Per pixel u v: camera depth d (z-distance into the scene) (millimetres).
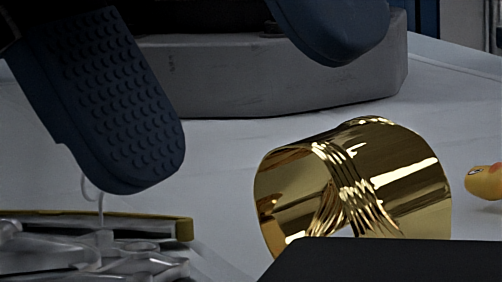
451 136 761
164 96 394
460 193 638
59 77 363
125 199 646
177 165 385
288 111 829
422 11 2358
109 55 383
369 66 861
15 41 364
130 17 848
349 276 398
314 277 398
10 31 363
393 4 2319
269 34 830
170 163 384
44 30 366
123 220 568
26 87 367
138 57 393
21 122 837
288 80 824
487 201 623
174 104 828
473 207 614
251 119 825
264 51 814
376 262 410
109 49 384
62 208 633
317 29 325
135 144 375
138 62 392
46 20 373
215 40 825
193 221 604
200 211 621
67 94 363
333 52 331
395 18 902
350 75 853
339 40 328
